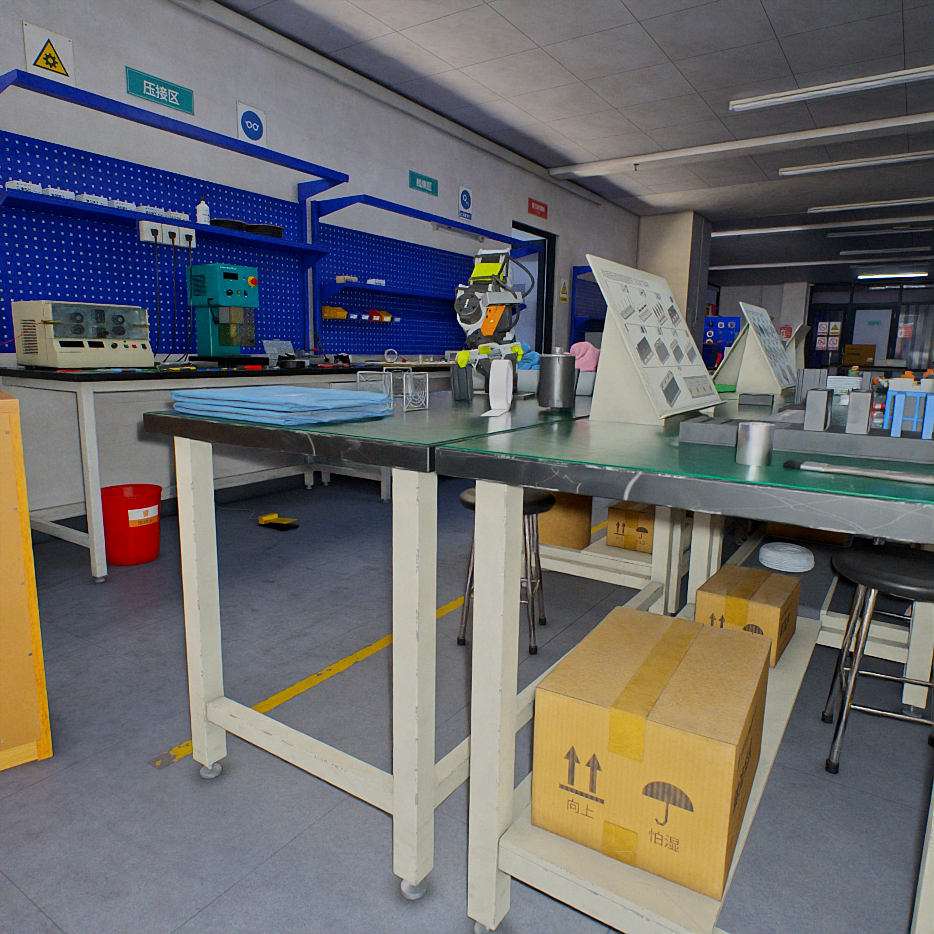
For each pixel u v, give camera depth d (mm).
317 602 2413
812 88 4478
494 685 957
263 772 1447
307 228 4183
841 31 3707
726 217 8837
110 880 1149
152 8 3234
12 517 1381
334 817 1313
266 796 1370
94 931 1049
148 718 1648
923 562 1466
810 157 6084
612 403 1255
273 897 1120
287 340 4090
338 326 4435
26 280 2869
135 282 3265
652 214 8725
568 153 6088
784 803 1376
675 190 7411
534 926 1072
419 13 3587
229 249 3682
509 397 1495
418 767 1069
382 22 3693
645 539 2417
